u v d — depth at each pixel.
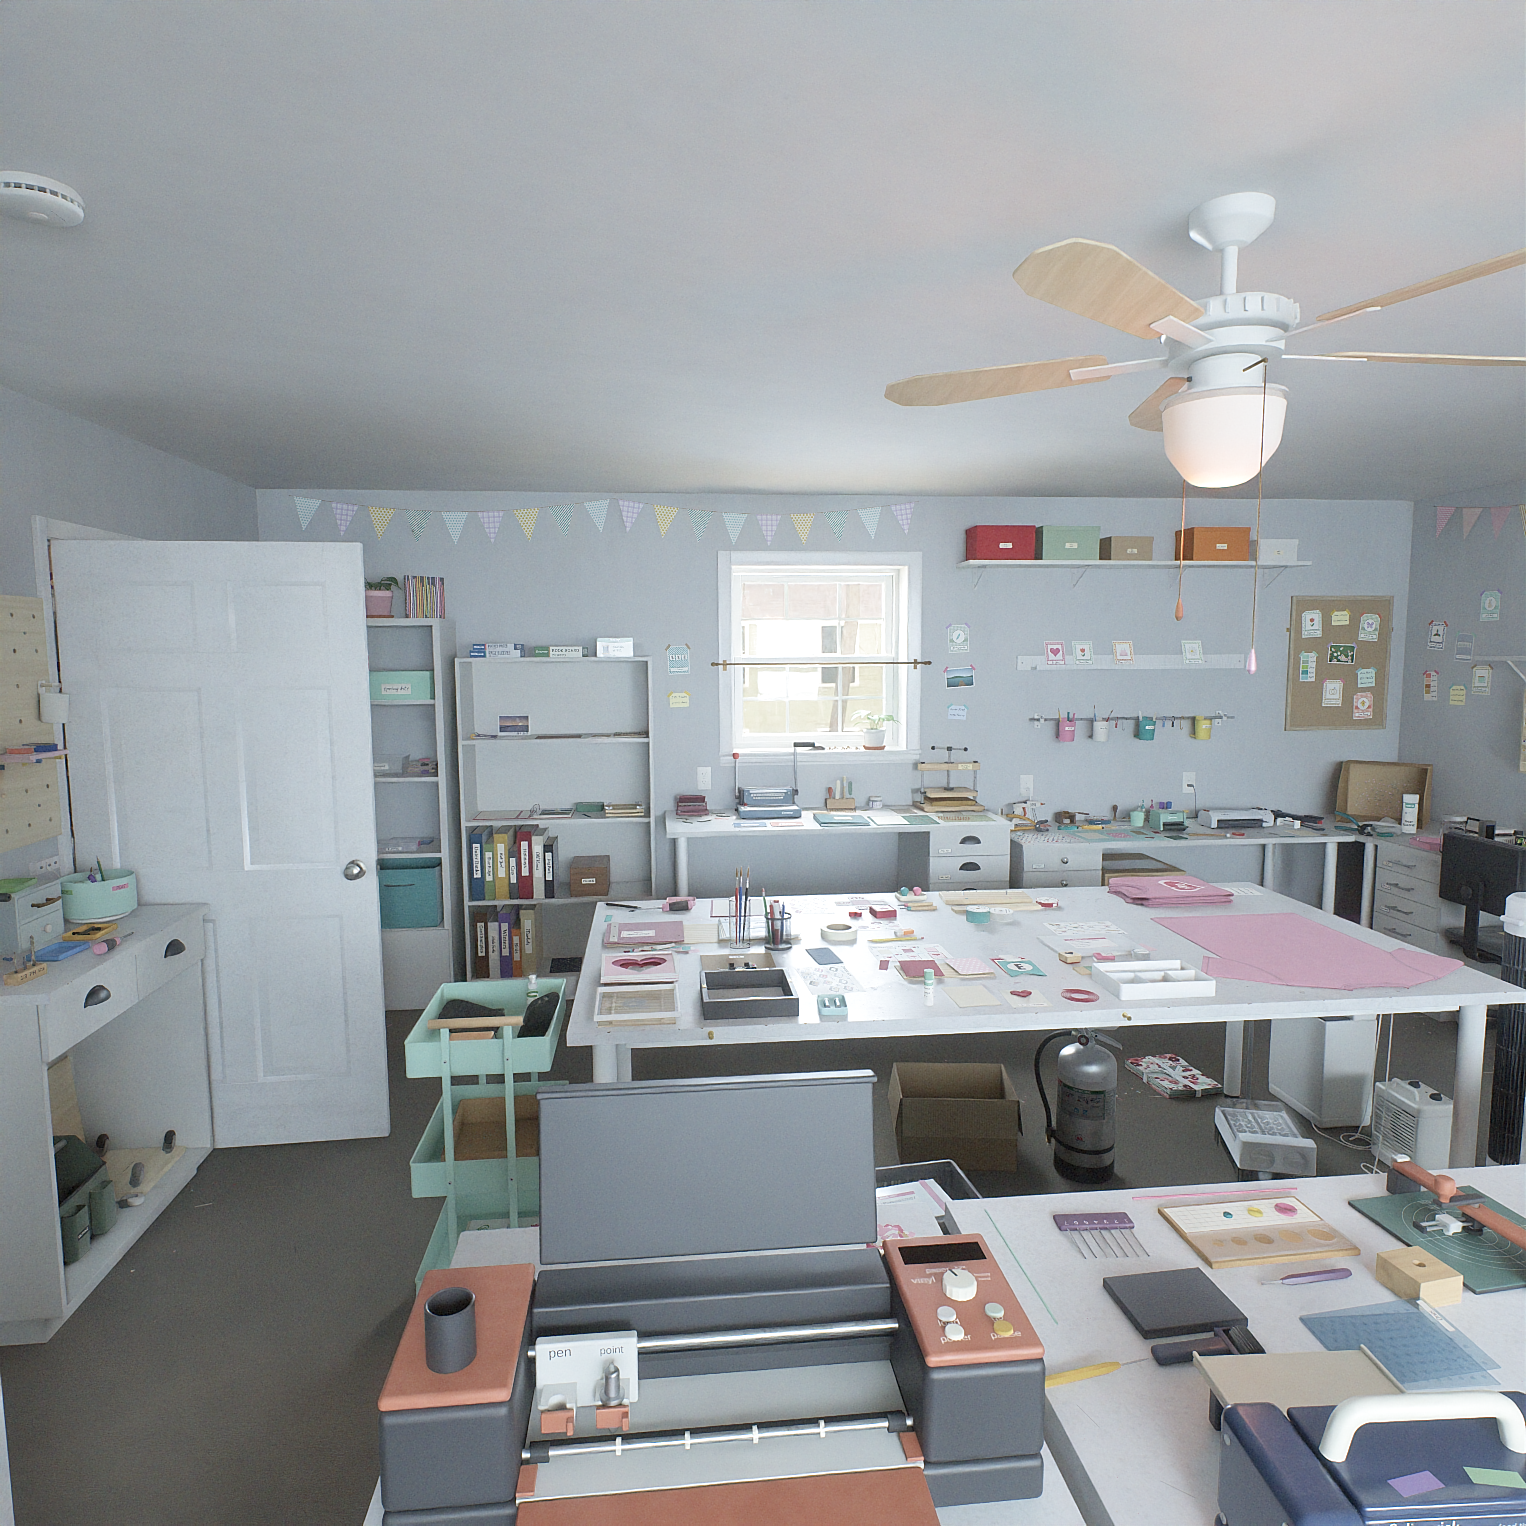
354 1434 2.124
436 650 4.489
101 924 2.847
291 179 1.628
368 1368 2.319
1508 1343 1.080
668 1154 1.006
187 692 3.173
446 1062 2.256
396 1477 0.813
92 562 3.087
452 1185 2.290
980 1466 0.869
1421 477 4.557
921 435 3.602
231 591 3.156
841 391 2.983
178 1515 1.926
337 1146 3.364
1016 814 4.931
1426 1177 1.336
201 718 3.181
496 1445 0.819
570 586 4.880
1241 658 5.254
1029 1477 0.873
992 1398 0.861
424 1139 2.425
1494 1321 1.115
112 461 3.443
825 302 2.219
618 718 4.963
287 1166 3.234
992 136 1.505
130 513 3.556
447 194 1.685
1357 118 1.459
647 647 4.949
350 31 1.241
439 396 3.014
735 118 1.450
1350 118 1.459
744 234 1.854
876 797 5.044
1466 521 4.923
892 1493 0.831
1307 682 5.316
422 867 4.921
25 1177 2.354
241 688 3.189
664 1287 0.964
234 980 3.279
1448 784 5.081
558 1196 0.993
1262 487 4.815
